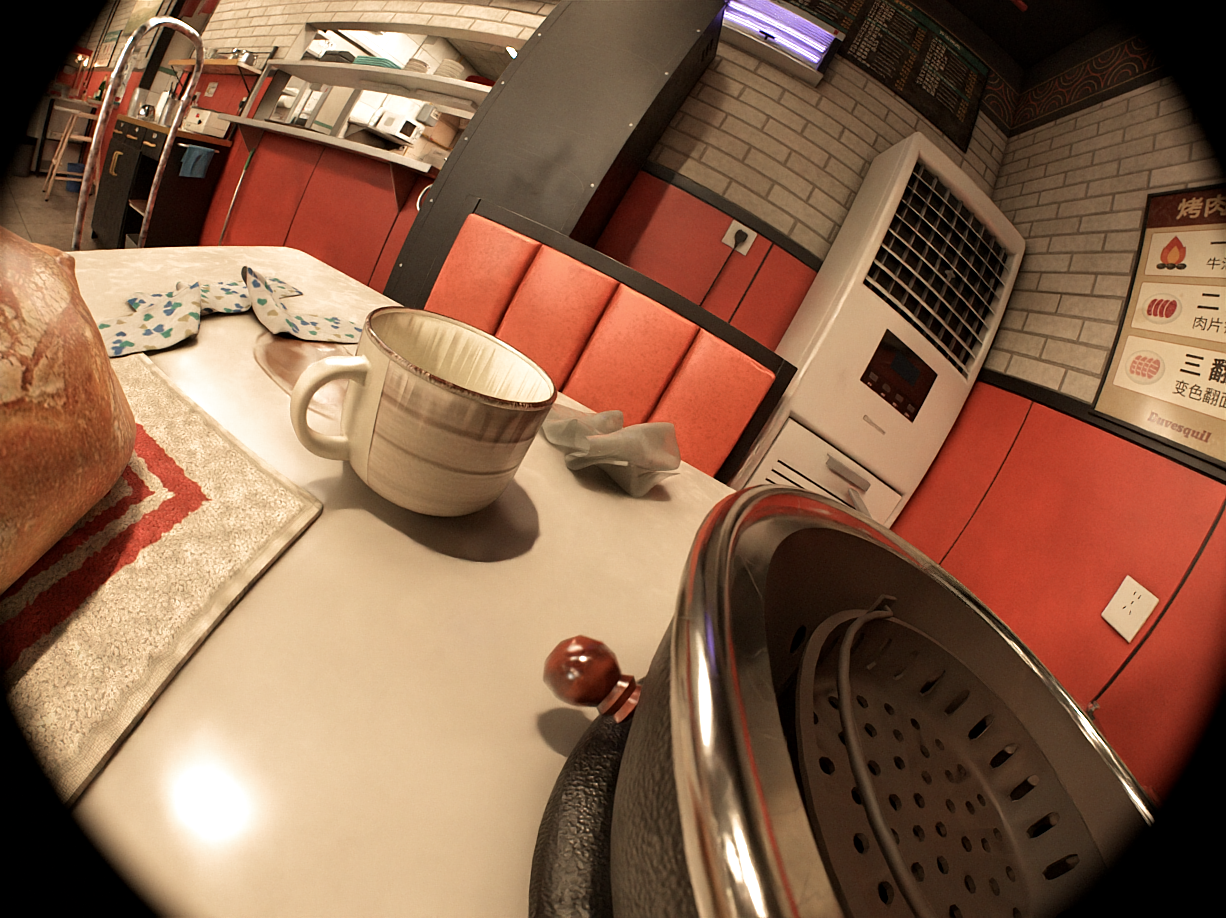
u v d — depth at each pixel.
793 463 1.089
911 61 0.925
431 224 1.000
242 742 0.066
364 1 1.020
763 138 1.153
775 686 0.176
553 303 0.951
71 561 0.053
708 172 1.214
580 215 0.966
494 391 0.277
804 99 1.082
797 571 0.170
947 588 0.217
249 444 0.173
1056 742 0.108
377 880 0.055
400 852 0.067
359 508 0.193
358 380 0.173
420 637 0.151
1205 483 0.190
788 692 0.120
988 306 0.897
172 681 0.062
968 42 0.811
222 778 0.052
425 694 0.128
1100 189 0.476
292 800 0.062
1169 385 0.290
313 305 0.366
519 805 0.104
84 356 0.057
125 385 0.121
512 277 0.951
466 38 1.180
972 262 0.891
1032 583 0.529
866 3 0.863
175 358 0.171
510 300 0.984
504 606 0.193
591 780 0.111
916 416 1.014
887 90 1.003
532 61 0.845
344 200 1.334
